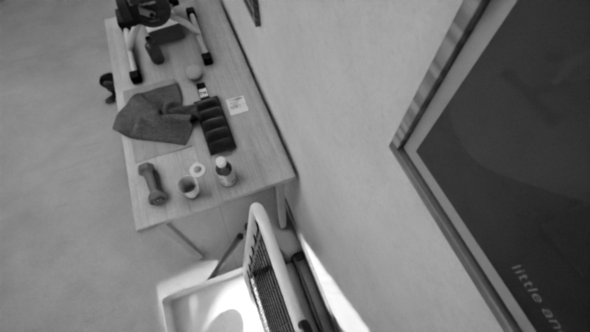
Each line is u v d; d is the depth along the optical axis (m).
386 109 0.446
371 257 0.719
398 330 0.704
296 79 0.838
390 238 0.580
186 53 1.550
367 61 0.453
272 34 0.928
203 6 1.728
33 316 1.640
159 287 1.718
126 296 1.693
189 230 1.874
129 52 1.497
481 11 0.240
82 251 1.805
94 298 1.686
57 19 2.775
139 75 1.429
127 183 2.017
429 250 0.458
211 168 1.242
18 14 2.800
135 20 1.240
